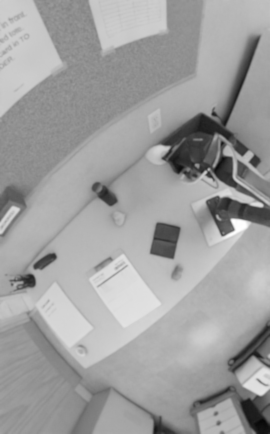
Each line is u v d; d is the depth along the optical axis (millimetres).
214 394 940
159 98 572
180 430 713
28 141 297
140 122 608
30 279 610
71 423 459
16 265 548
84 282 624
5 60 127
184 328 1273
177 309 1340
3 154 254
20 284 500
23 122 253
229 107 1188
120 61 323
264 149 1098
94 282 623
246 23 443
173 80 519
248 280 1404
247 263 1460
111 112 447
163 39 337
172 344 1215
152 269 647
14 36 108
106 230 700
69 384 805
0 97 168
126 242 684
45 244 665
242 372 865
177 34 344
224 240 679
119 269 643
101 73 317
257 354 988
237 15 377
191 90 669
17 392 387
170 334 1254
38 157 353
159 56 387
